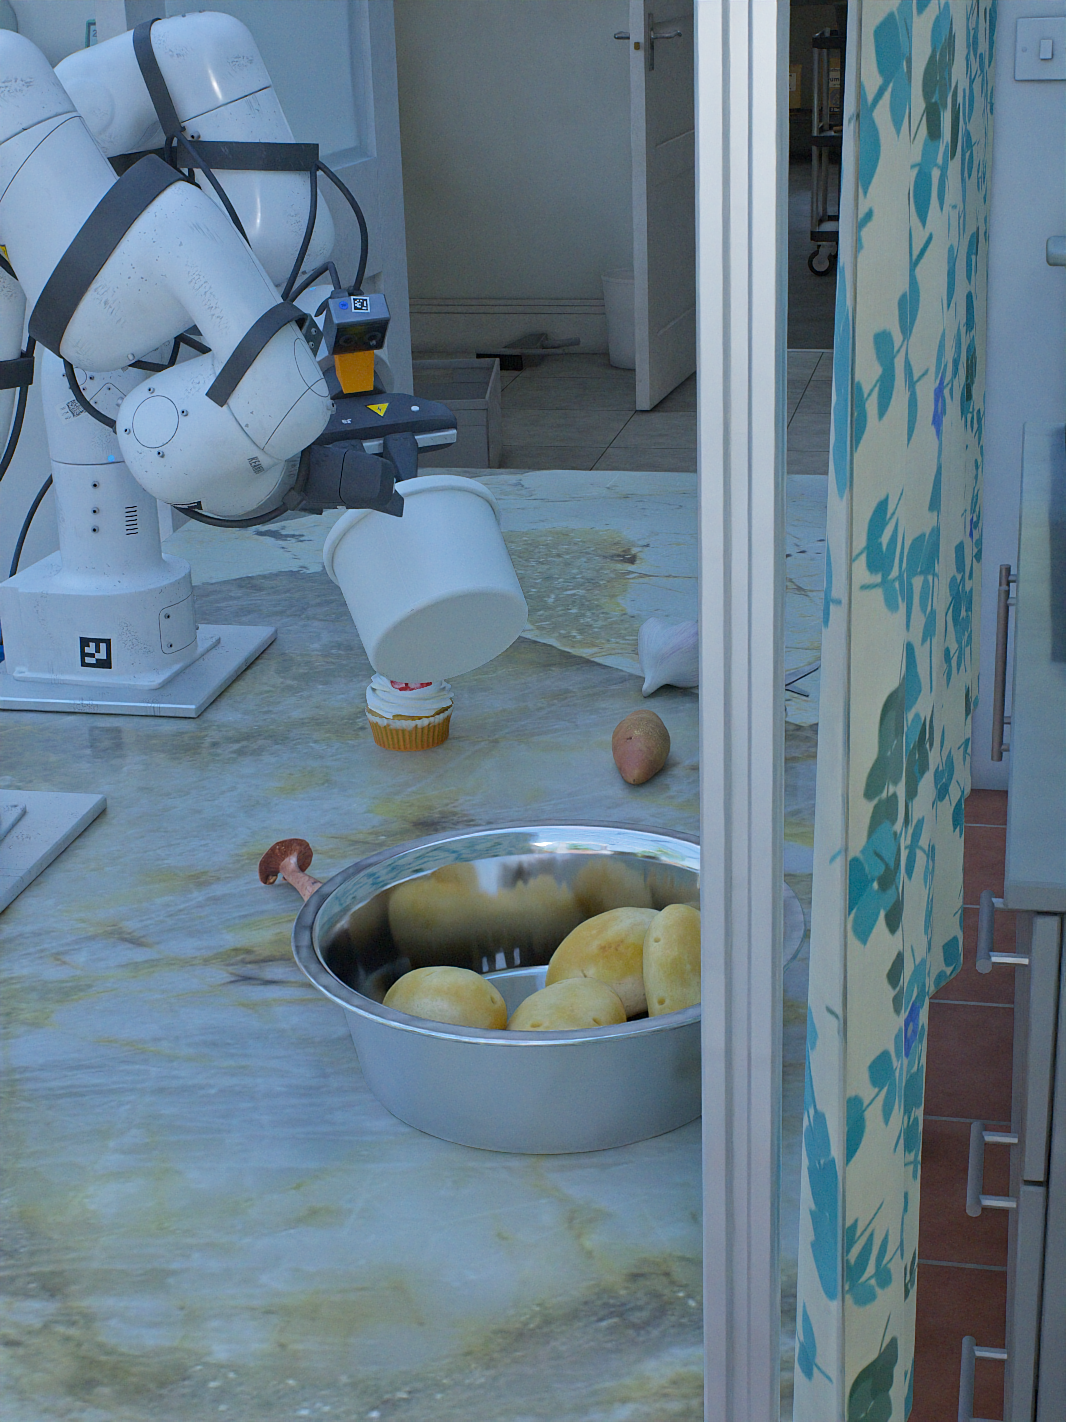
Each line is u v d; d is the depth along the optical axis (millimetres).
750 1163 606
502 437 6063
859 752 628
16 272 1274
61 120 1251
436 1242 1033
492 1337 963
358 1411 918
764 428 534
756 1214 611
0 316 1432
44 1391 938
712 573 550
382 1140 1120
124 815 1534
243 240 1276
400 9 6916
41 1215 1065
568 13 6814
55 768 1623
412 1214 1055
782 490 552
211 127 1629
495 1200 1064
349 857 1454
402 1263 1018
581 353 7149
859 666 617
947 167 705
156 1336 971
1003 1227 2418
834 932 586
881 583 618
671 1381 930
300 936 1156
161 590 1758
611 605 1954
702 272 524
